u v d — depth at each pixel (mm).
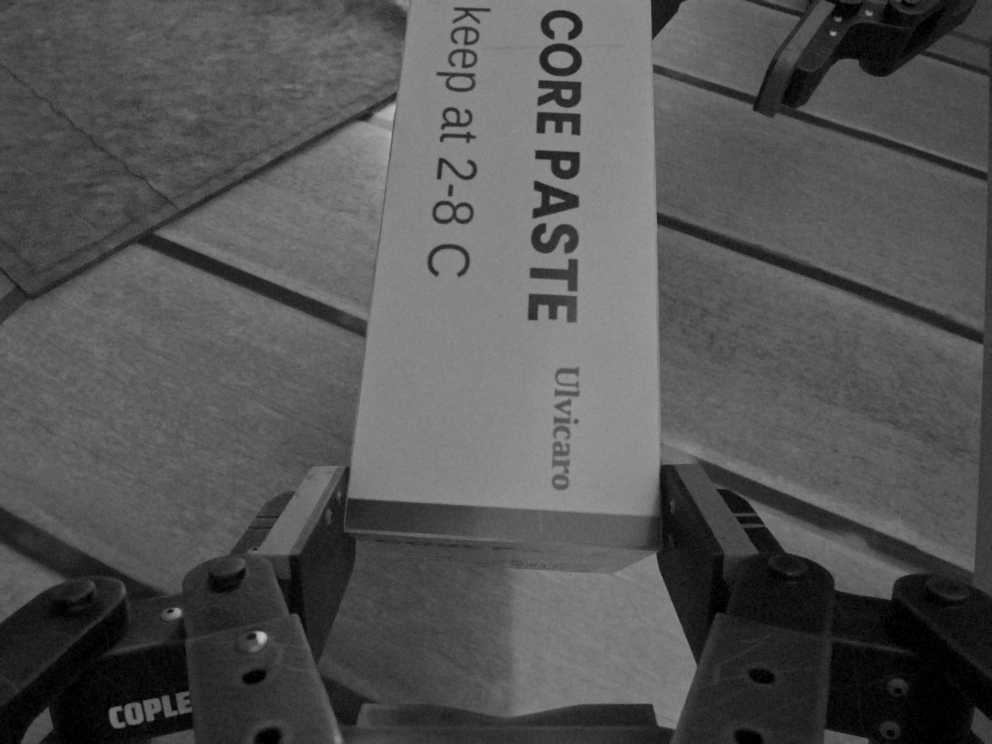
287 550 108
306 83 495
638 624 298
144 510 309
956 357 400
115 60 494
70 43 502
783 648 74
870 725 93
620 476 139
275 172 444
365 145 467
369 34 533
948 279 438
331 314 382
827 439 360
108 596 94
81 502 309
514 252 155
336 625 288
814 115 531
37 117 452
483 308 151
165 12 535
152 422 335
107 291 378
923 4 228
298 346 367
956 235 464
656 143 494
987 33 637
